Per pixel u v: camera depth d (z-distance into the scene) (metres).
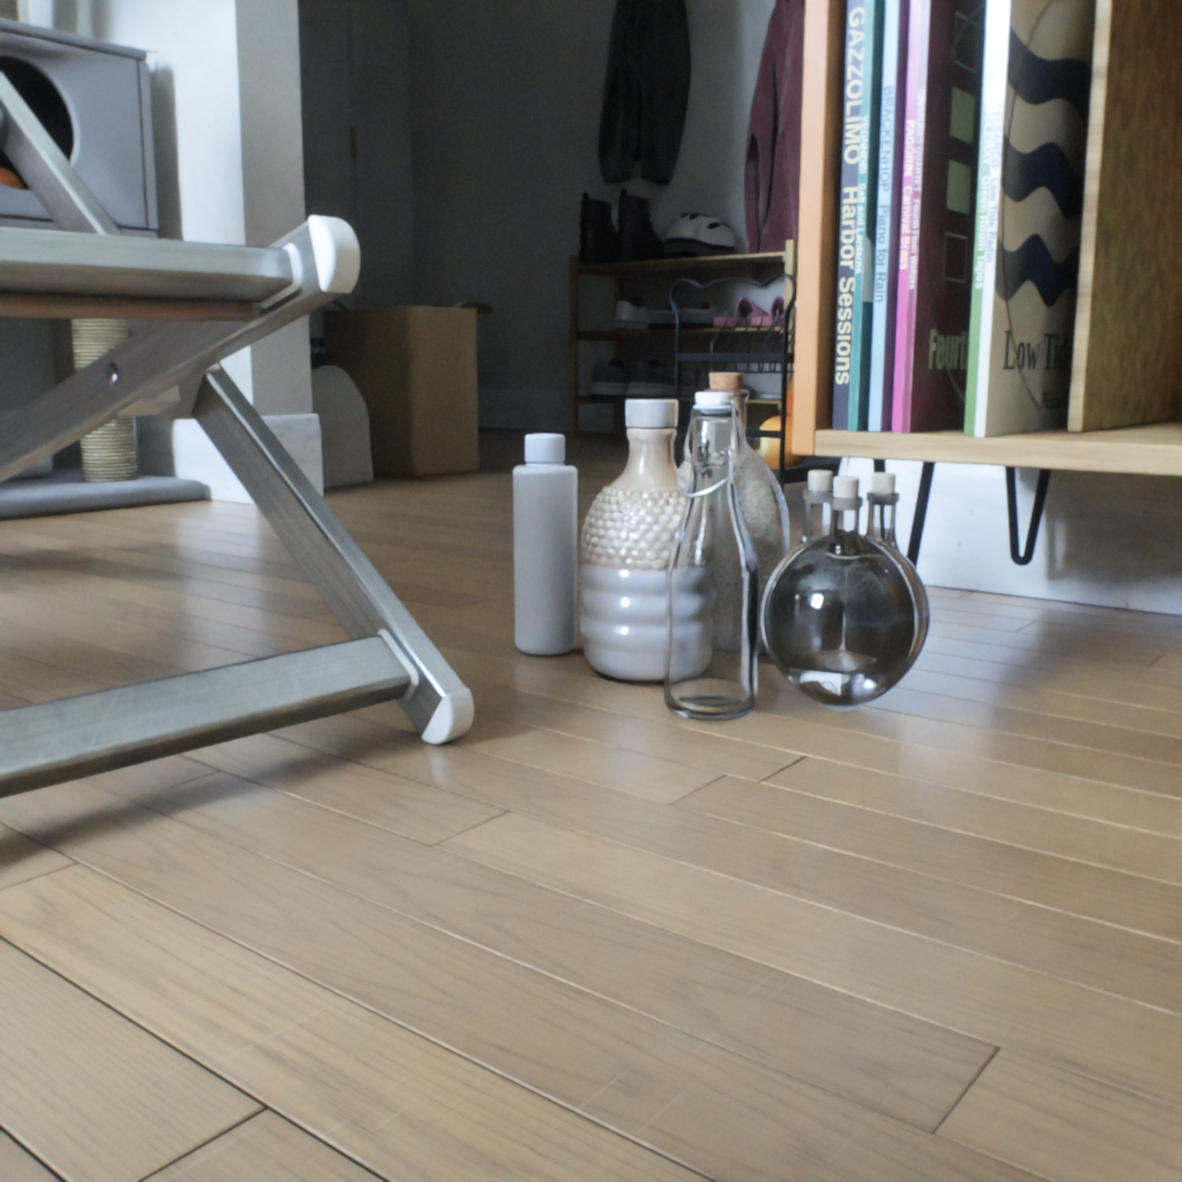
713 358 1.672
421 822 0.580
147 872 0.521
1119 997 0.418
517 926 0.472
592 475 2.424
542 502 0.887
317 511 0.758
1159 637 0.981
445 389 2.410
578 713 0.763
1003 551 1.158
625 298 3.848
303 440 1.964
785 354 1.596
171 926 0.471
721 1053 0.385
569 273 3.637
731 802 0.608
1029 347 0.802
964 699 0.798
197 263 0.595
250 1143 0.338
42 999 0.415
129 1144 0.337
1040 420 0.838
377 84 4.187
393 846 0.551
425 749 0.691
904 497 1.214
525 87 3.975
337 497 2.014
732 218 3.560
